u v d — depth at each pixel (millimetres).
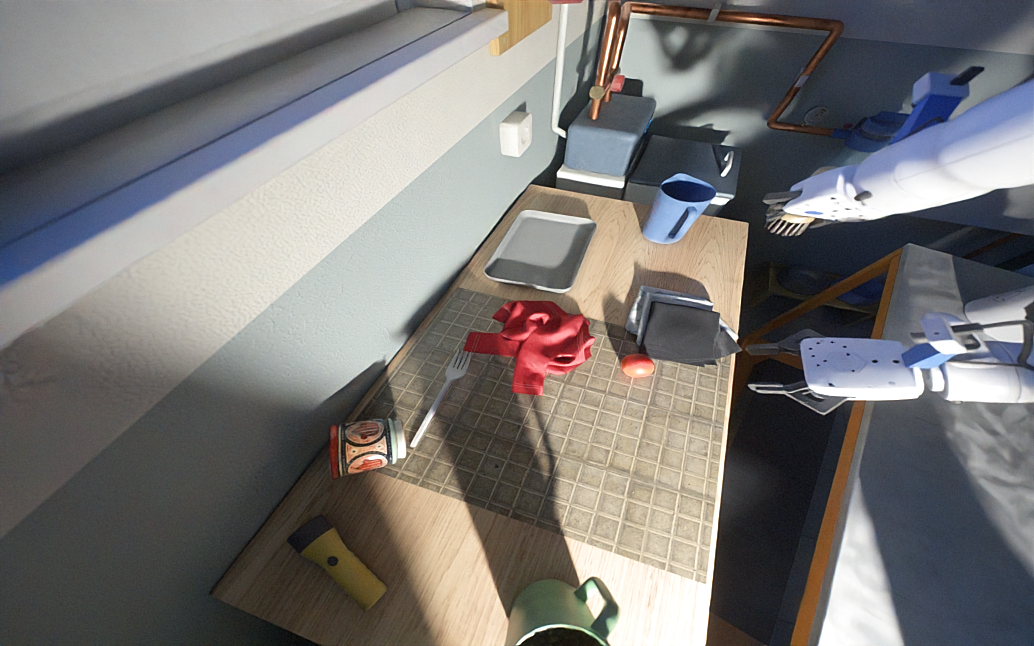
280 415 442
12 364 210
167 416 309
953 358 373
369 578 439
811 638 419
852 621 421
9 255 184
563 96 979
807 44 949
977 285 756
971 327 326
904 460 535
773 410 1132
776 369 1223
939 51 889
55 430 241
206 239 281
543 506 509
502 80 623
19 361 212
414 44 389
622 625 432
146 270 253
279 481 494
